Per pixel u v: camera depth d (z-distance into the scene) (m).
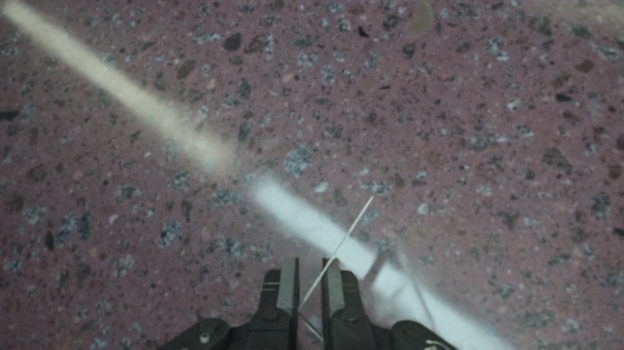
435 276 0.253
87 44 0.357
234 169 0.298
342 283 0.167
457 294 0.248
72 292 0.290
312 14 0.326
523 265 0.246
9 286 0.300
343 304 0.147
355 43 0.312
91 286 0.289
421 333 0.133
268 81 0.315
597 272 0.239
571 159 0.260
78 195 0.313
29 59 0.363
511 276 0.246
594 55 0.278
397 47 0.305
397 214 0.268
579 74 0.275
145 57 0.342
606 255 0.241
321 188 0.282
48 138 0.334
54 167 0.324
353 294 0.160
